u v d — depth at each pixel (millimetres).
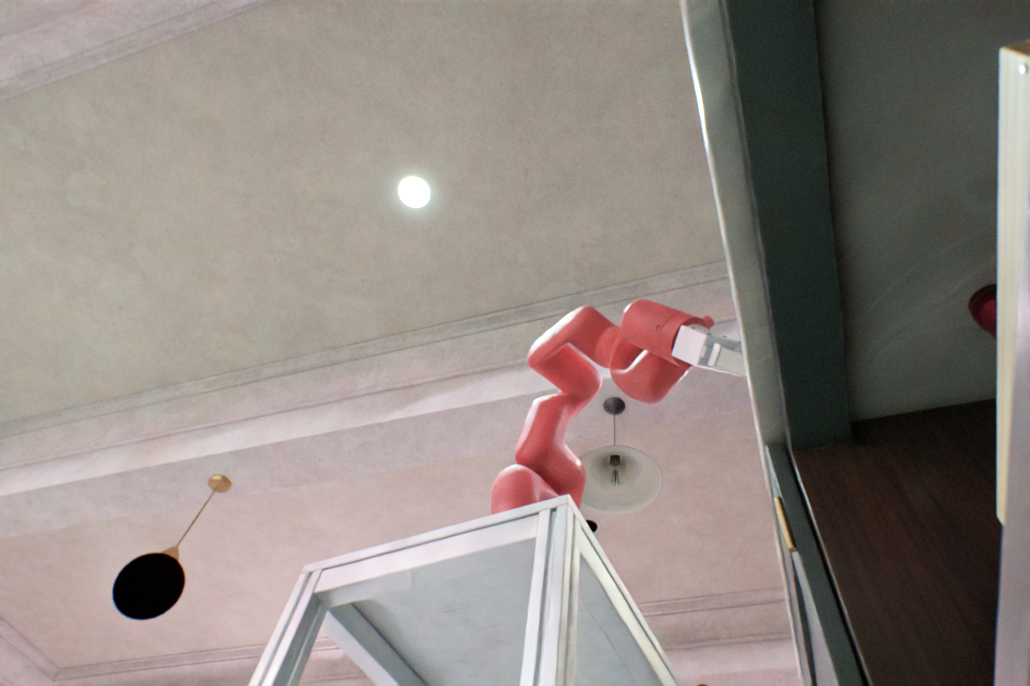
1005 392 347
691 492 3682
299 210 3006
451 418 2965
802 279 563
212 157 2912
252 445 3191
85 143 2938
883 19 480
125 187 3033
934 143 522
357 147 2821
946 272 578
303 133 2812
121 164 2974
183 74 2730
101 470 3452
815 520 587
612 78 2568
